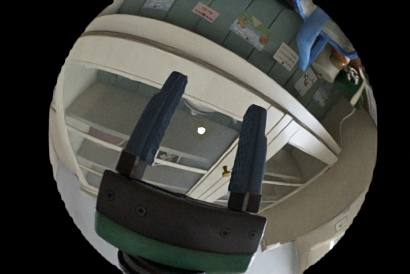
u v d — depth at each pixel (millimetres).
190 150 386
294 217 641
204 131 485
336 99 537
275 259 1159
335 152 465
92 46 116
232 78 217
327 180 548
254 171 68
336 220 1028
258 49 380
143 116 62
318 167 574
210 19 305
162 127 66
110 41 125
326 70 308
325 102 547
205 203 68
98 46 122
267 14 292
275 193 768
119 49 139
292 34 335
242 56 397
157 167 520
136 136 58
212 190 451
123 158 51
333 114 555
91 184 426
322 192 548
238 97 222
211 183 413
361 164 355
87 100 286
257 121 81
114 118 313
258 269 985
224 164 347
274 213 788
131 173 51
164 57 164
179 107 505
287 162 665
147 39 157
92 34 102
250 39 356
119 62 153
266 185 783
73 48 86
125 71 165
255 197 62
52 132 452
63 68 100
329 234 982
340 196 426
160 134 67
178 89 73
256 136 77
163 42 164
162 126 65
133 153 54
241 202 63
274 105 251
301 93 506
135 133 58
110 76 370
